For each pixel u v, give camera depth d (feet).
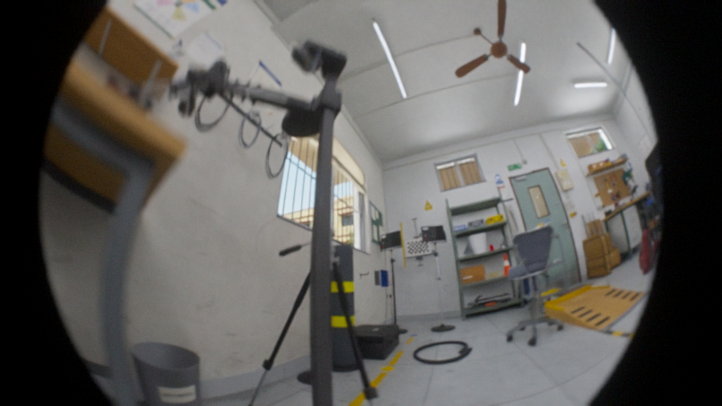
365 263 7.557
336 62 2.378
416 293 9.546
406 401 1.934
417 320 8.883
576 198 6.612
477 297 7.703
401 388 2.377
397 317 9.422
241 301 2.693
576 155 7.094
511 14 3.921
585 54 3.443
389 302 9.266
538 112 8.125
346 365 3.459
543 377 1.201
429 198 11.220
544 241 3.093
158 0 1.239
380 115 9.806
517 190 8.785
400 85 7.817
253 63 3.888
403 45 6.276
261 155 3.855
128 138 0.543
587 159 6.554
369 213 9.179
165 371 0.822
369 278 7.603
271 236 3.691
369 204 9.367
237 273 2.792
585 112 6.672
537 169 8.431
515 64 4.693
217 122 2.855
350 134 9.158
